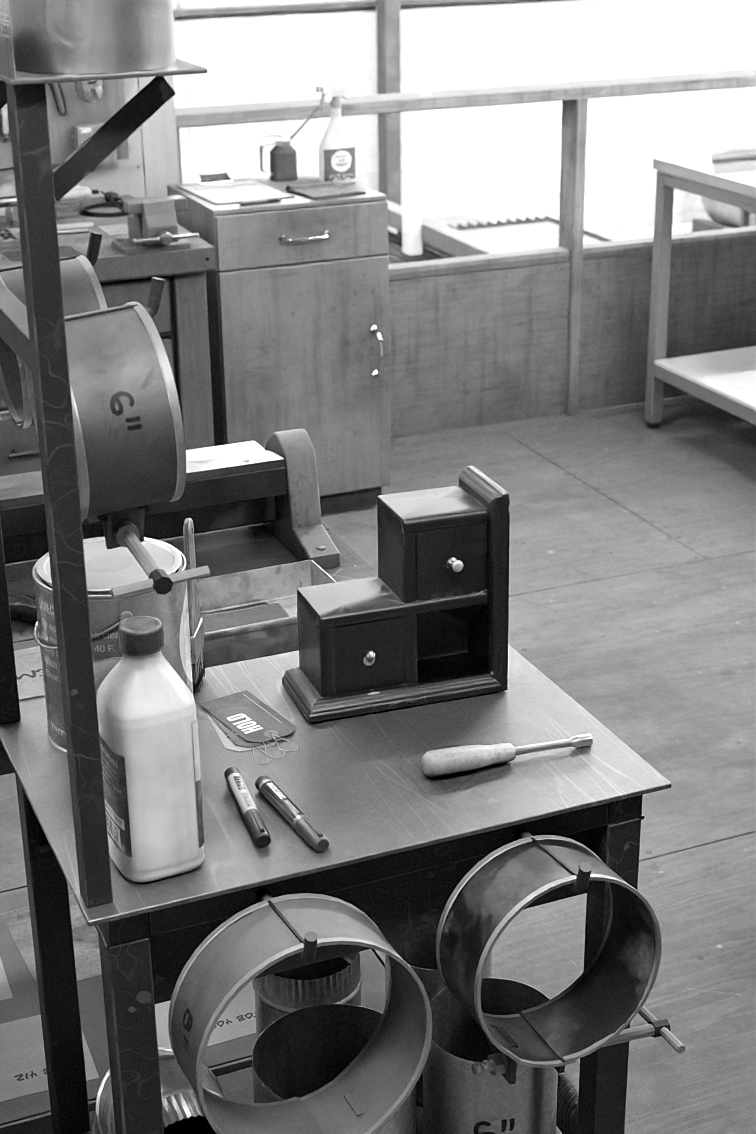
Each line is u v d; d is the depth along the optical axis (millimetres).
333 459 4903
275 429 4799
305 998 2006
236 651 2197
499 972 2963
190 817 1584
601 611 4347
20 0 1287
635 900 1697
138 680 1530
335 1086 1687
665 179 5366
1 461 4253
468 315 5566
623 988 1723
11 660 1861
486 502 1875
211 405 4412
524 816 1694
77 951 2676
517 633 4232
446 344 5572
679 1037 2796
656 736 3737
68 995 2022
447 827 1676
